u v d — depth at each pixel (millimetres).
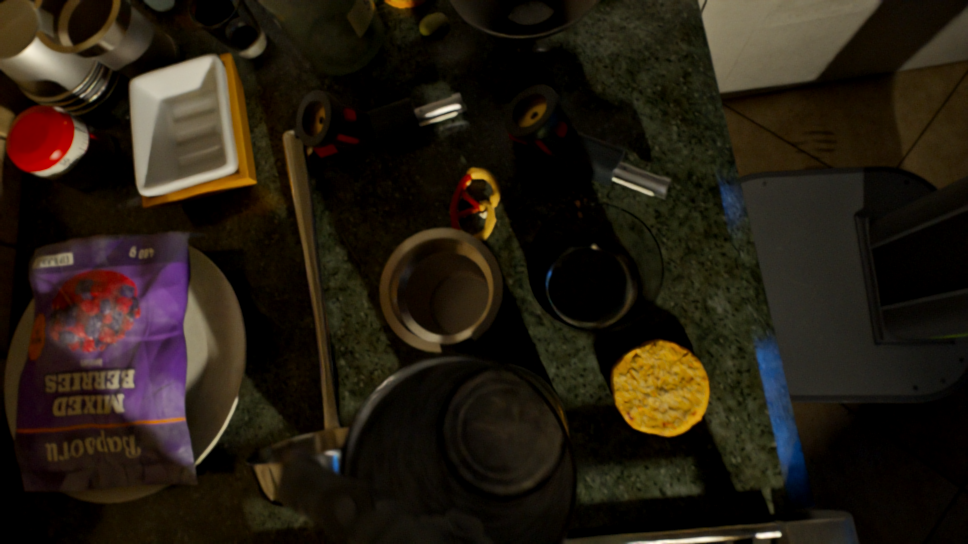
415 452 356
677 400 403
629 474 407
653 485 403
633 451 410
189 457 423
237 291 482
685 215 441
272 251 486
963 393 1182
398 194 480
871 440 1188
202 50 543
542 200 461
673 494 400
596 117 469
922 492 1154
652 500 401
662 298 430
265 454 414
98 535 454
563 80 481
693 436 406
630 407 406
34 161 471
